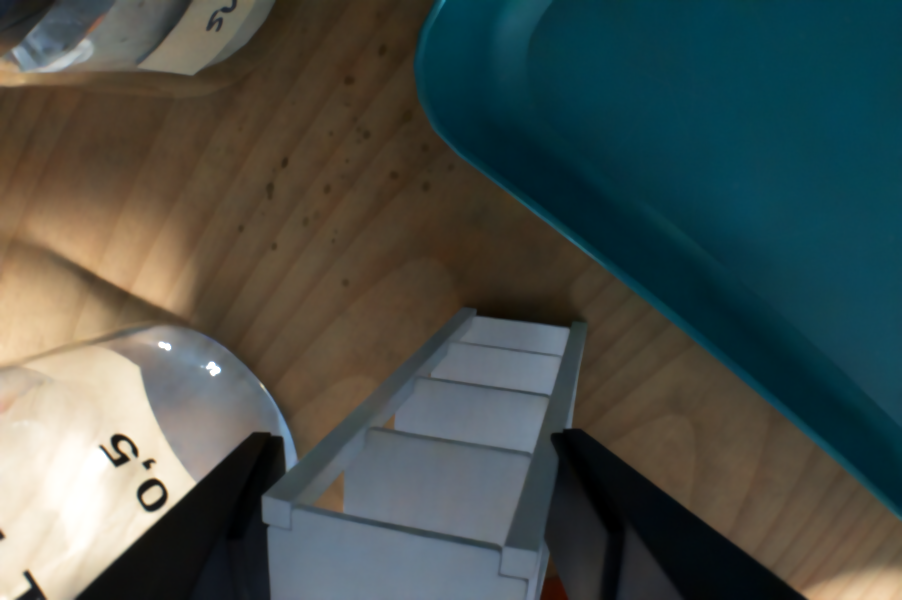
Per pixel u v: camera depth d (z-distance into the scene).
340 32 0.184
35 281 0.226
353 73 0.186
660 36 0.164
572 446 0.101
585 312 0.184
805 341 0.169
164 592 0.057
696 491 0.186
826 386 0.167
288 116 0.192
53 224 0.220
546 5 0.169
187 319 0.213
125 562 0.061
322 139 0.191
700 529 0.071
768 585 0.058
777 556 0.184
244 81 0.193
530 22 0.170
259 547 0.081
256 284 0.204
